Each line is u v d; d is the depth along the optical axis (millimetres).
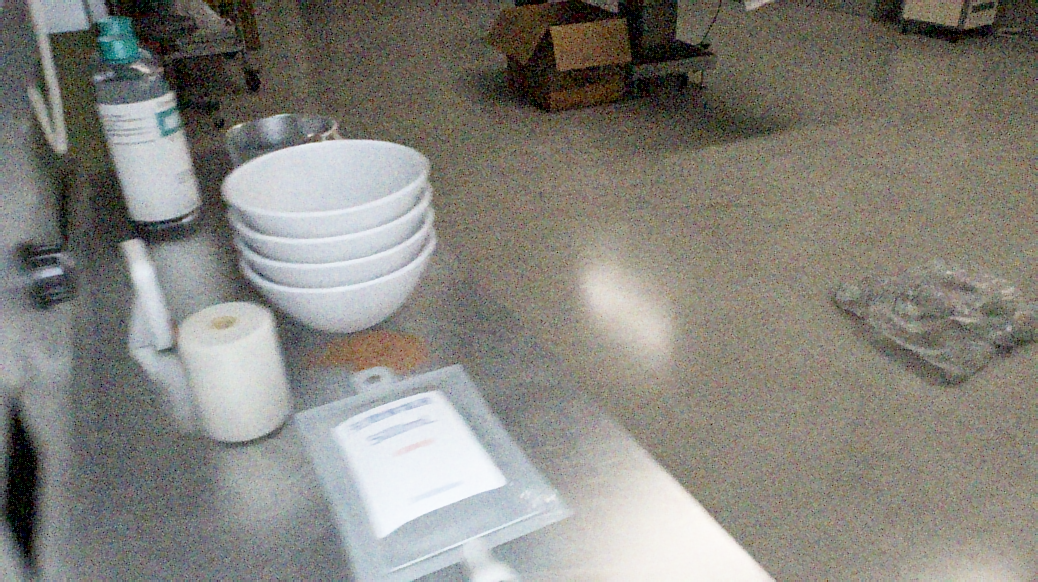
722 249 2456
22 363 361
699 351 1978
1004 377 1844
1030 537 1431
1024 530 1445
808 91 3894
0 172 279
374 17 5939
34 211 506
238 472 486
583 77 3716
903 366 1894
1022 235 2469
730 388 1843
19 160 325
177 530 446
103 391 564
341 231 540
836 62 4354
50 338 442
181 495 470
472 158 3234
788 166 3040
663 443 1685
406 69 4542
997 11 4671
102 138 1861
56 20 918
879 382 1843
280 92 4206
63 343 478
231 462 494
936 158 3060
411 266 580
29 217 482
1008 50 4453
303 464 490
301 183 641
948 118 3467
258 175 617
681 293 2230
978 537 1435
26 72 423
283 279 560
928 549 1415
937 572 1371
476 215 2741
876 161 3054
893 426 1707
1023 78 3963
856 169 2990
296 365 584
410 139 3468
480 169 3123
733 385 1852
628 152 3233
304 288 555
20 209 460
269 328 496
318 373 574
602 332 2069
